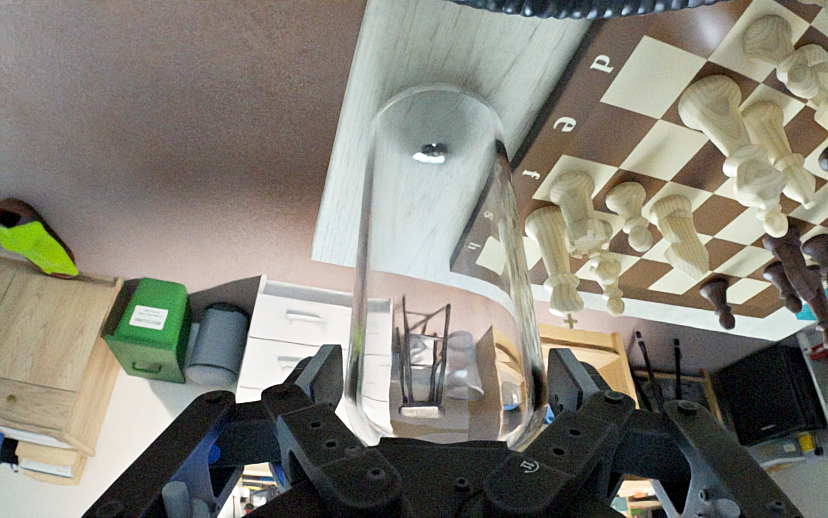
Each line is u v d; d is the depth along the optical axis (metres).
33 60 0.983
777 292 0.392
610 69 0.213
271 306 1.711
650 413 0.118
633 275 0.370
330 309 1.779
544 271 0.367
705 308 0.418
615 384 2.114
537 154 0.262
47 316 1.627
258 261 1.721
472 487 0.087
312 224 1.526
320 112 1.141
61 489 1.640
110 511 0.075
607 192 0.287
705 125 0.213
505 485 0.075
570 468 0.082
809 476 2.263
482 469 0.093
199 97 1.099
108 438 1.808
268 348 1.618
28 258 1.555
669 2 0.164
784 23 0.177
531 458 0.086
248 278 1.828
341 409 1.575
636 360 2.521
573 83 0.221
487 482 0.076
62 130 1.175
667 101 0.227
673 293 0.395
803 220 0.303
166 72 1.036
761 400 2.291
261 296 1.722
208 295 1.954
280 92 1.091
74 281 1.736
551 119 0.240
